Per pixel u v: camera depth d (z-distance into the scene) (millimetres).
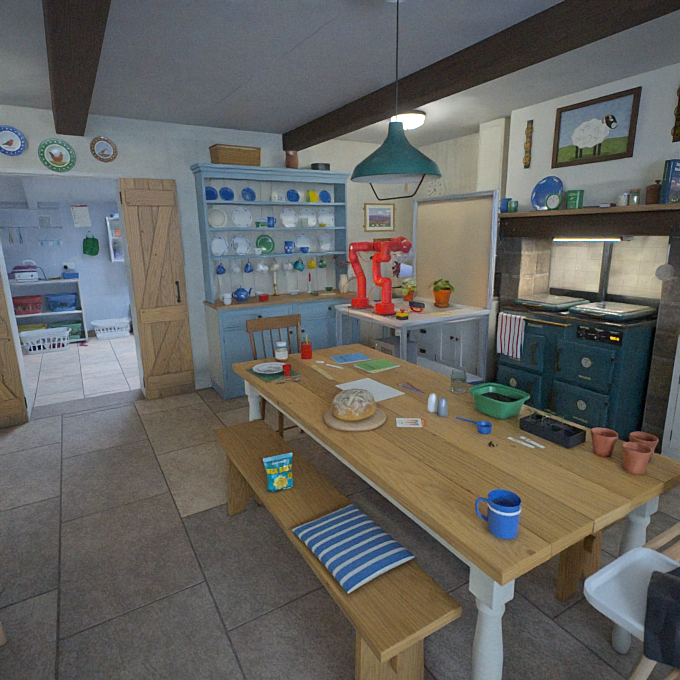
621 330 2976
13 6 1951
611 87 3088
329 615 1843
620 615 928
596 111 3178
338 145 4818
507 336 3652
